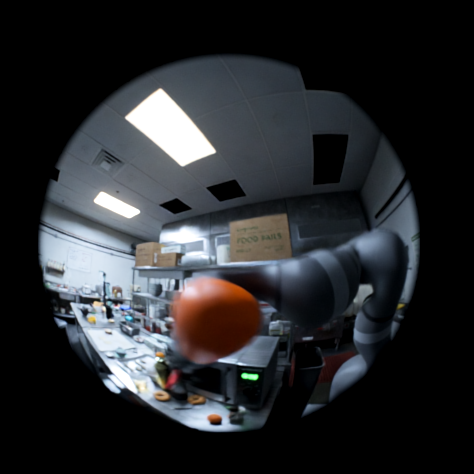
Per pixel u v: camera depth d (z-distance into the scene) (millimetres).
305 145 1527
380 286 189
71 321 1865
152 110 991
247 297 188
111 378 681
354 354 1375
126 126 1086
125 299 3644
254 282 277
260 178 2326
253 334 171
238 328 160
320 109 922
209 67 595
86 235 3187
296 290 203
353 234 2108
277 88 809
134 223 3916
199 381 244
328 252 224
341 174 1899
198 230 3497
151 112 1014
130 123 1062
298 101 911
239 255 1171
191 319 160
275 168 2055
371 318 197
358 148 1250
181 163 1935
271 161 1914
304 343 2222
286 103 977
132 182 2183
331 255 213
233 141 1600
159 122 1183
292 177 2228
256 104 1051
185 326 165
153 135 1352
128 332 1168
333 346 2059
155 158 1760
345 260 200
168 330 1651
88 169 1510
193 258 1382
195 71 625
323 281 183
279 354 930
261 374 411
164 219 3788
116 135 1154
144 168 1915
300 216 2632
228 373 460
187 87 808
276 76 661
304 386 741
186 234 3622
